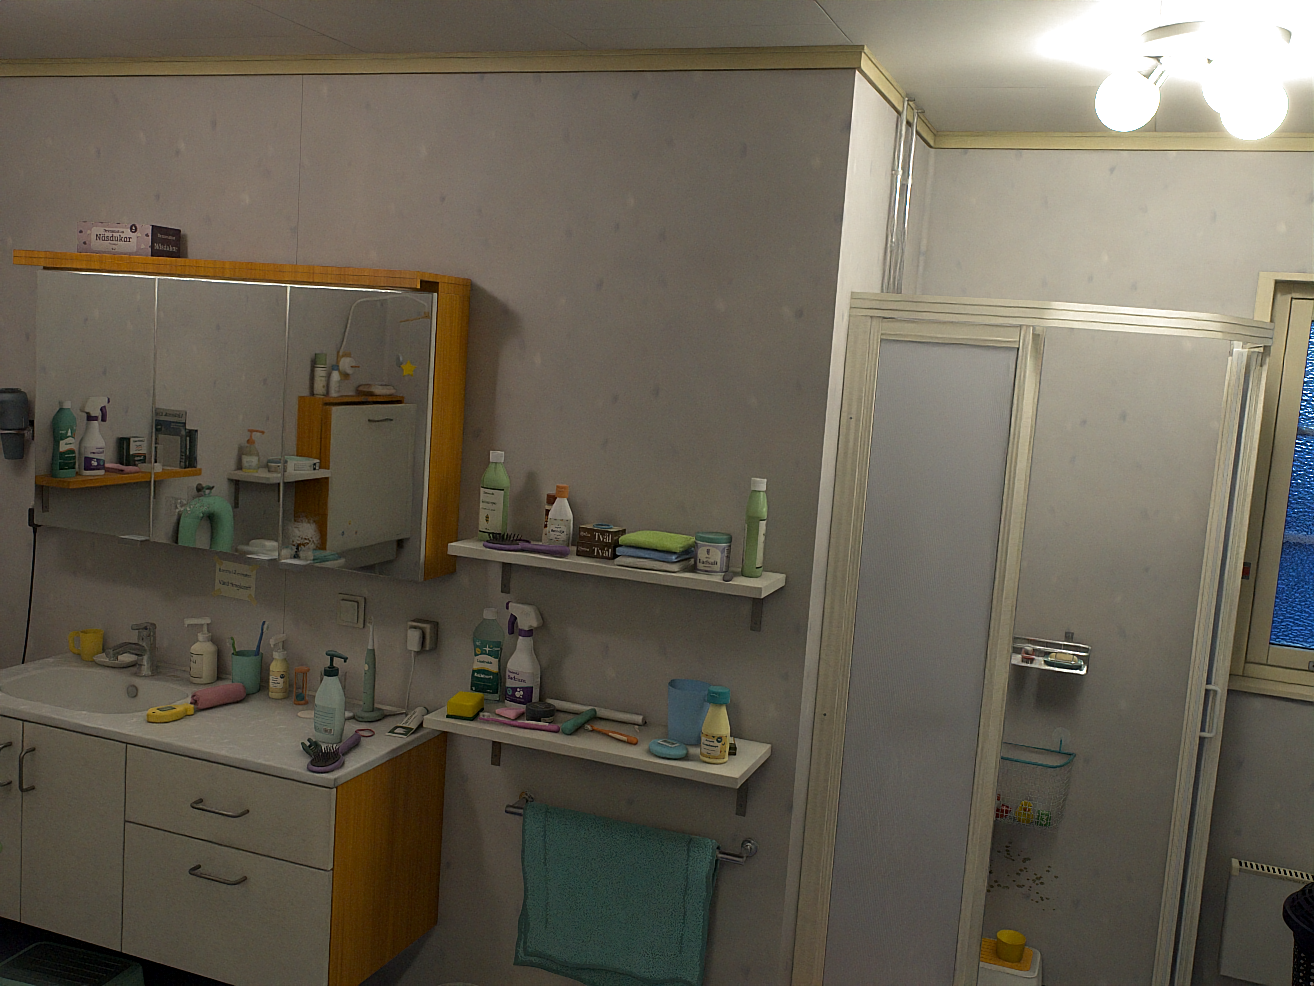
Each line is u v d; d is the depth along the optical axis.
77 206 3.480
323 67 3.146
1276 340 3.422
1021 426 2.767
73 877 3.036
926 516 2.863
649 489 2.943
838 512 2.927
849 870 3.000
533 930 3.038
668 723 2.865
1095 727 3.591
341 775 2.762
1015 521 2.813
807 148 2.741
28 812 3.071
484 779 3.170
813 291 2.763
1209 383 3.409
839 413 2.898
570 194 2.950
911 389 2.851
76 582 3.599
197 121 3.312
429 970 3.279
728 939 2.968
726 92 2.795
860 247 2.915
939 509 2.851
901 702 2.921
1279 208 3.313
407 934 3.116
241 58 3.224
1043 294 3.541
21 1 2.816
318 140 3.184
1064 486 3.565
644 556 2.774
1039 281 3.542
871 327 2.865
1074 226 3.497
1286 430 3.441
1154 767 3.544
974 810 2.876
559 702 3.017
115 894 2.992
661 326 2.897
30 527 3.643
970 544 2.833
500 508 2.969
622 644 3.002
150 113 3.364
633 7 2.494
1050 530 3.589
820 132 2.728
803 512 2.814
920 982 2.962
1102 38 2.485
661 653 2.967
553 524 2.910
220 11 2.773
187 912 2.918
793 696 2.859
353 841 2.842
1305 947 2.974
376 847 2.937
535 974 3.166
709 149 2.820
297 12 2.731
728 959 2.973
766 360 2.815
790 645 2.852
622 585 2.988
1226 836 3.492
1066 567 3.582
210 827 2.872
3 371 3.629
